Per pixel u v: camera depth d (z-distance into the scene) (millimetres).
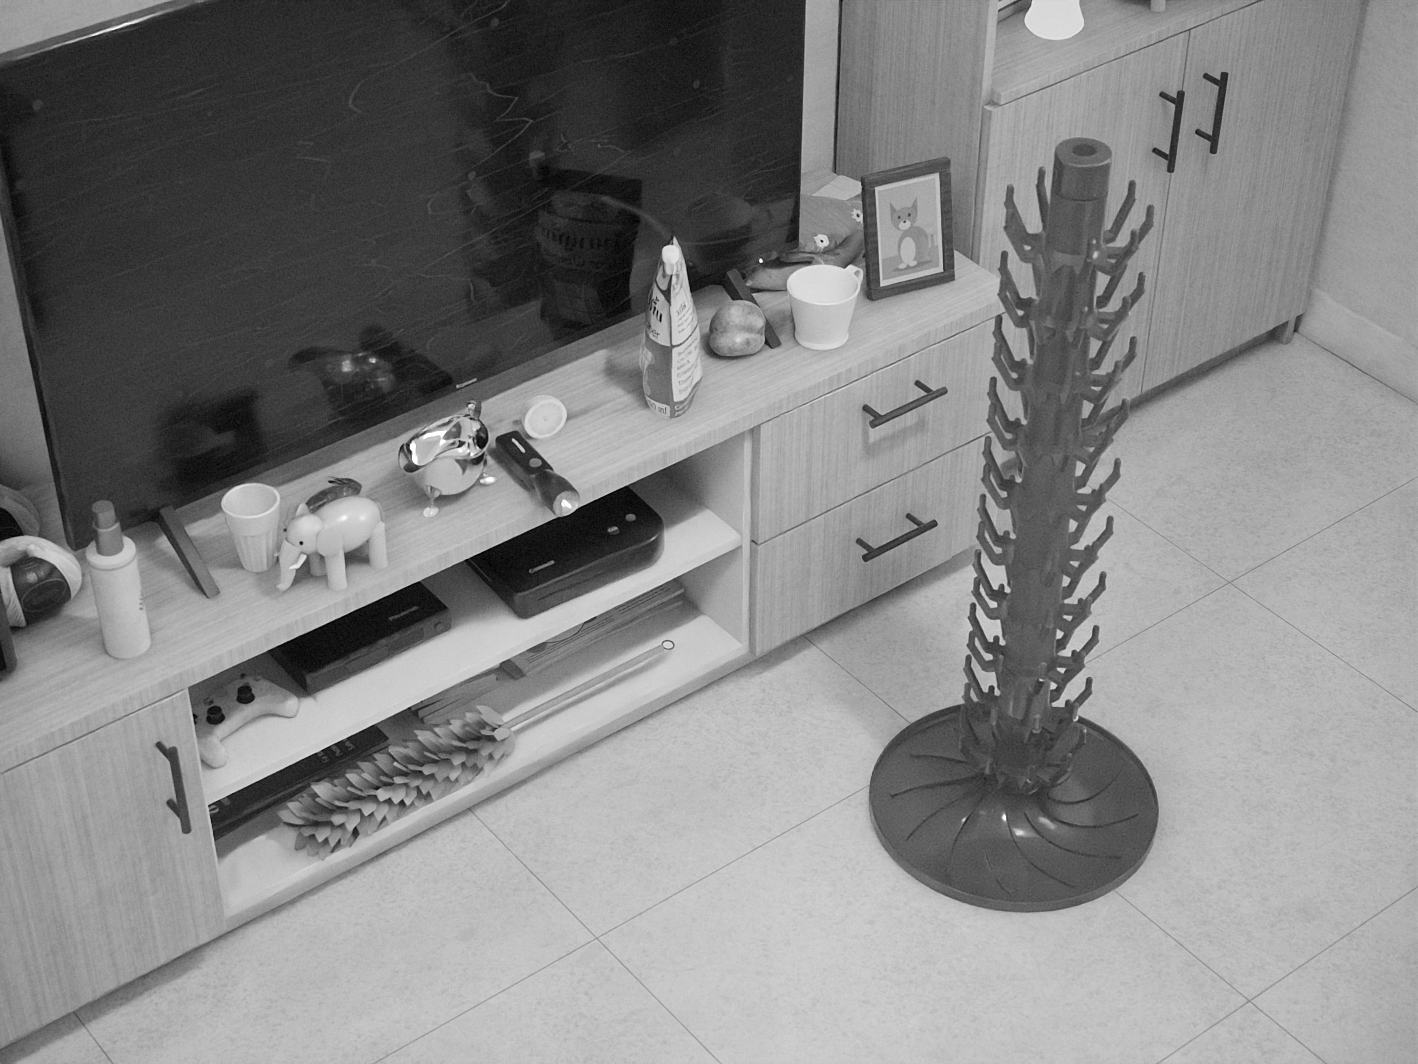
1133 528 4031
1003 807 3491
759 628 3644
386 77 2973
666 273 3274
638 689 3597
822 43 3792
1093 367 3098
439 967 3307
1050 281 2971
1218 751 3635
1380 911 3397
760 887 3422
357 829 3354
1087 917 3384
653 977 3297
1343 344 4382
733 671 3760
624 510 3506
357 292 3114
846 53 3794
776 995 3275
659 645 3603
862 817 3526
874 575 3756
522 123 3142
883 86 3753
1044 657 3330
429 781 3391
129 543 2929
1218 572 3948
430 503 3227
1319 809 3545
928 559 3823
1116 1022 3244
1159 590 3913
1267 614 3870
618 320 3429
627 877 3435
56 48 2681
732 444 3471
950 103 3643
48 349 2870
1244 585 3924
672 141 3320
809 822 3518
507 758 3486
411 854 3465
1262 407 4289
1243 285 4216
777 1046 3210
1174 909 3397
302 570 3122
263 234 2978
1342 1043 3220
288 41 2861
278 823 3386
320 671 3263
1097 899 3410
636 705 3589
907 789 3558
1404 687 3744
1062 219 2911
